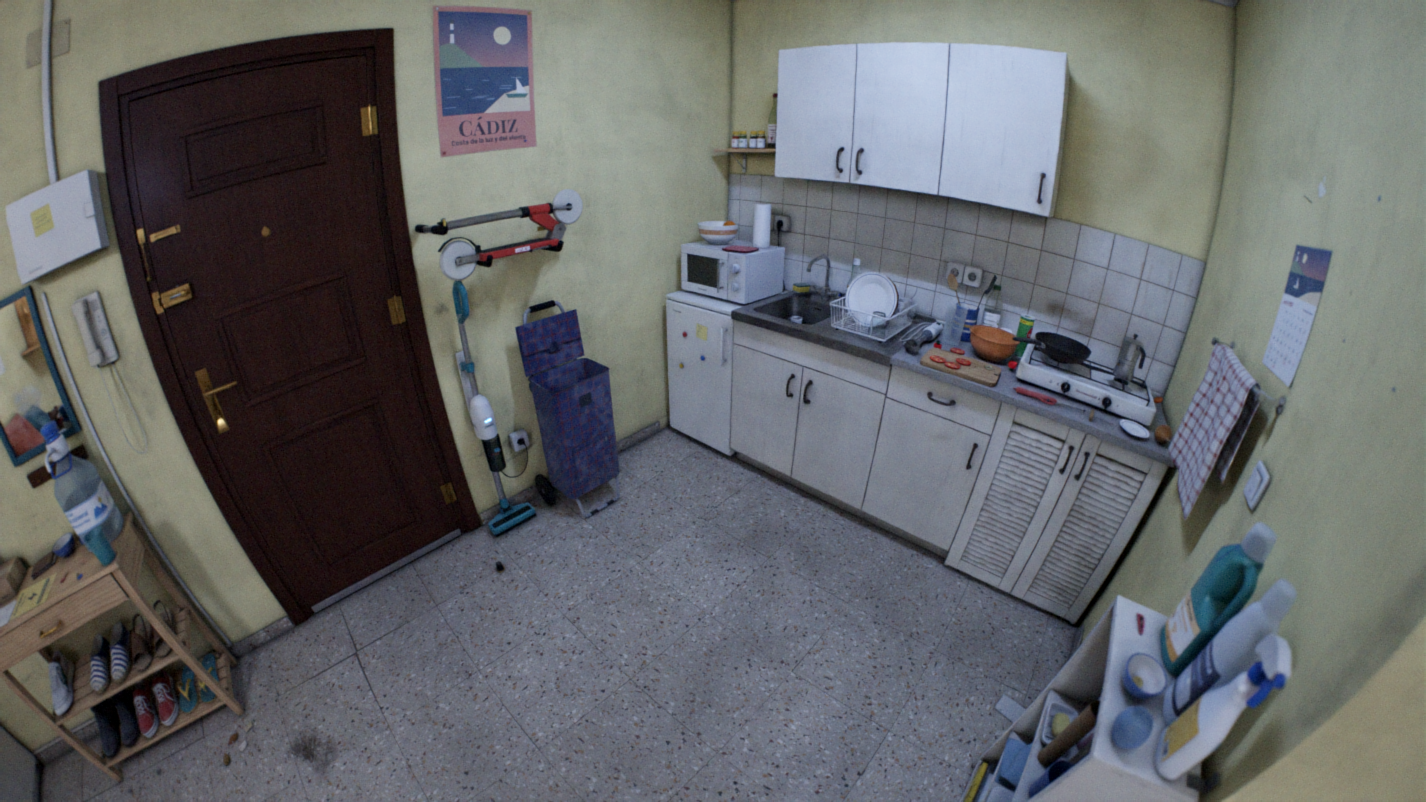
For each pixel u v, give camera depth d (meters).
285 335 1.207
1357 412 0.314
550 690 1.412
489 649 1.527
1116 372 1.415
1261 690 0.289
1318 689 0.236
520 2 1.371
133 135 0.573
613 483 2.455
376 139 1.228
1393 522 0.197
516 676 1.443
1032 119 1.295
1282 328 0.597
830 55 1.679
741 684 1.476
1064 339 1.630
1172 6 0.889
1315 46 0.325
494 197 1.666
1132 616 0.682
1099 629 0.766
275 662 1.254
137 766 0.618
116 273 0.668
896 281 2.216
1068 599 1.546
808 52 1.732
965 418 1.644
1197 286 1.269
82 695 0.500
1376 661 0.156
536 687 1.415
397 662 1.405
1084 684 0.816
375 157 1.252
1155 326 1.449
